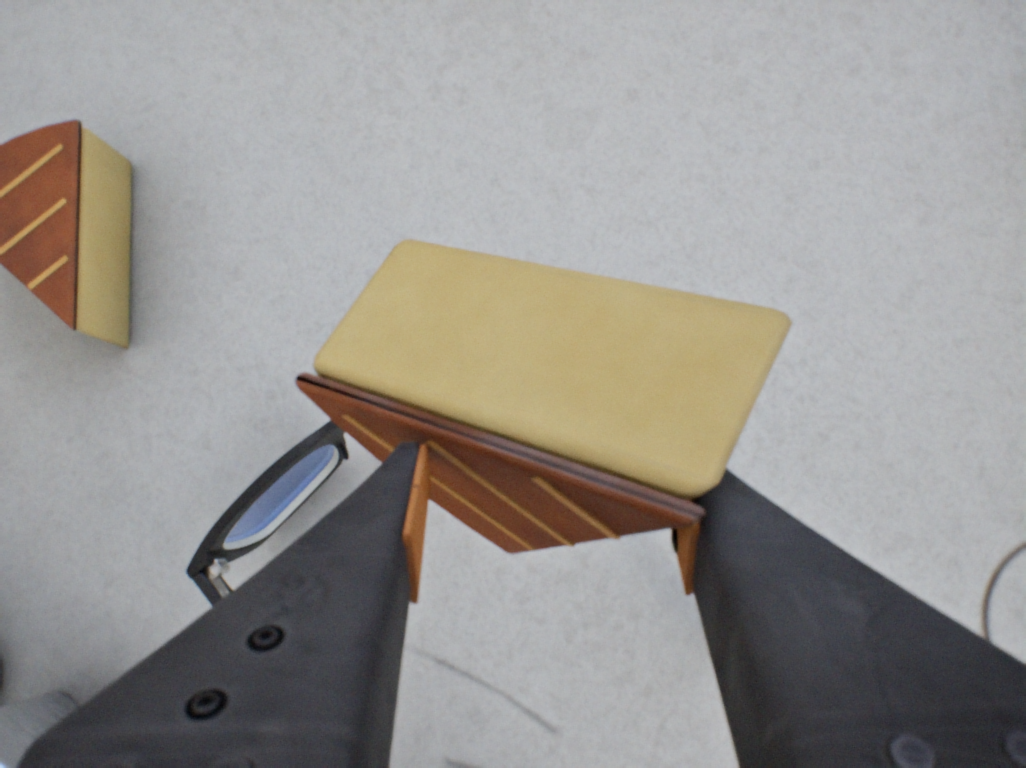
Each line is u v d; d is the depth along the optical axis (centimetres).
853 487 30.8
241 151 35.8
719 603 10.9
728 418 12.1
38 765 8.4
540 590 31.4
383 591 10.9
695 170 33.5
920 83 33.2
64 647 32.9
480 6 35.8
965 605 29.8
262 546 32.8
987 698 8.8
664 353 13.1
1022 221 31.8
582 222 33.6
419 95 35.3
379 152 35.1
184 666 9.6
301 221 34.9
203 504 33.3
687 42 34.5
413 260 16.6
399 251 16.9
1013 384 30.9
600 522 13.3
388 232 34.4
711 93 34.0
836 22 34.0
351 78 35.8
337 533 11.9
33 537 33.8
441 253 16.4
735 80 34.0
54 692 32.0
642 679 30.5
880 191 32.6
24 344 35.3
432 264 16.3
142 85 36.8
